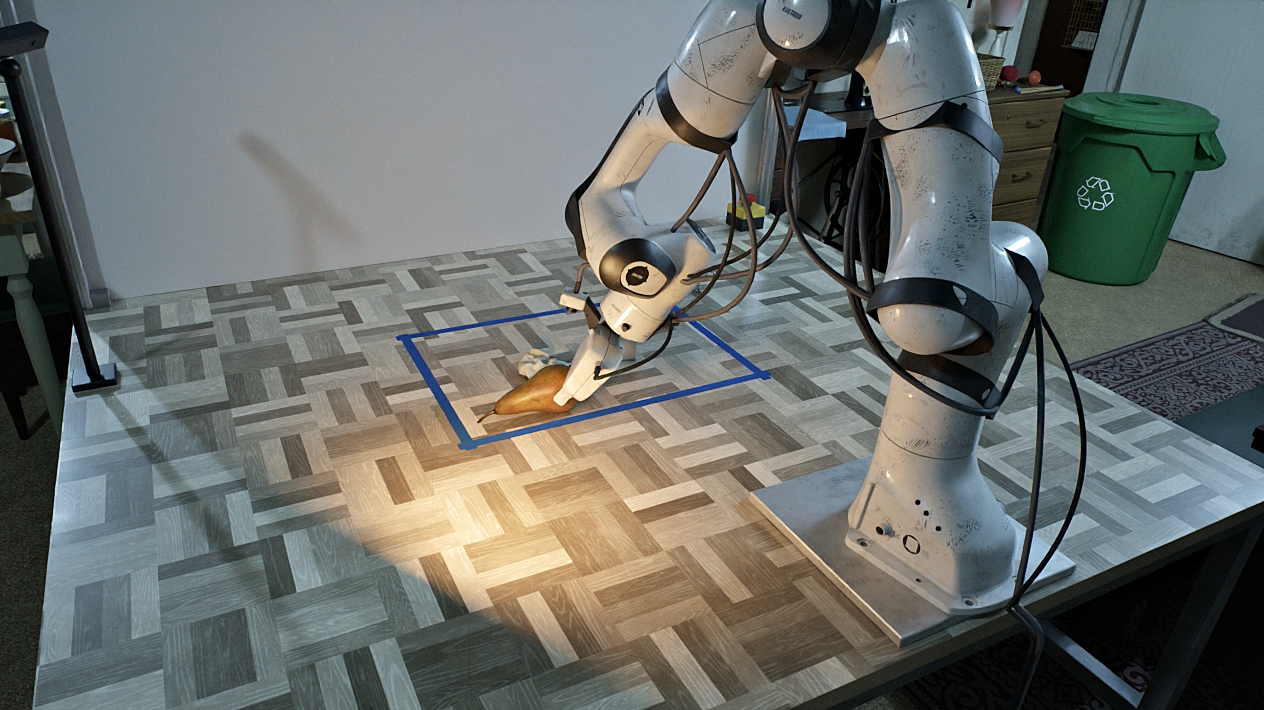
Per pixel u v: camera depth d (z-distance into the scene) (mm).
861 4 836
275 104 1601
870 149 903
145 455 1183
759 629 940
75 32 1416
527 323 1597
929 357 960
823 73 909
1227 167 4050
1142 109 3479
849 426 1319
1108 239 3654
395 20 1633
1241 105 3946
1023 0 3517
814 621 953
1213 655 1843
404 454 1208
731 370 1464
